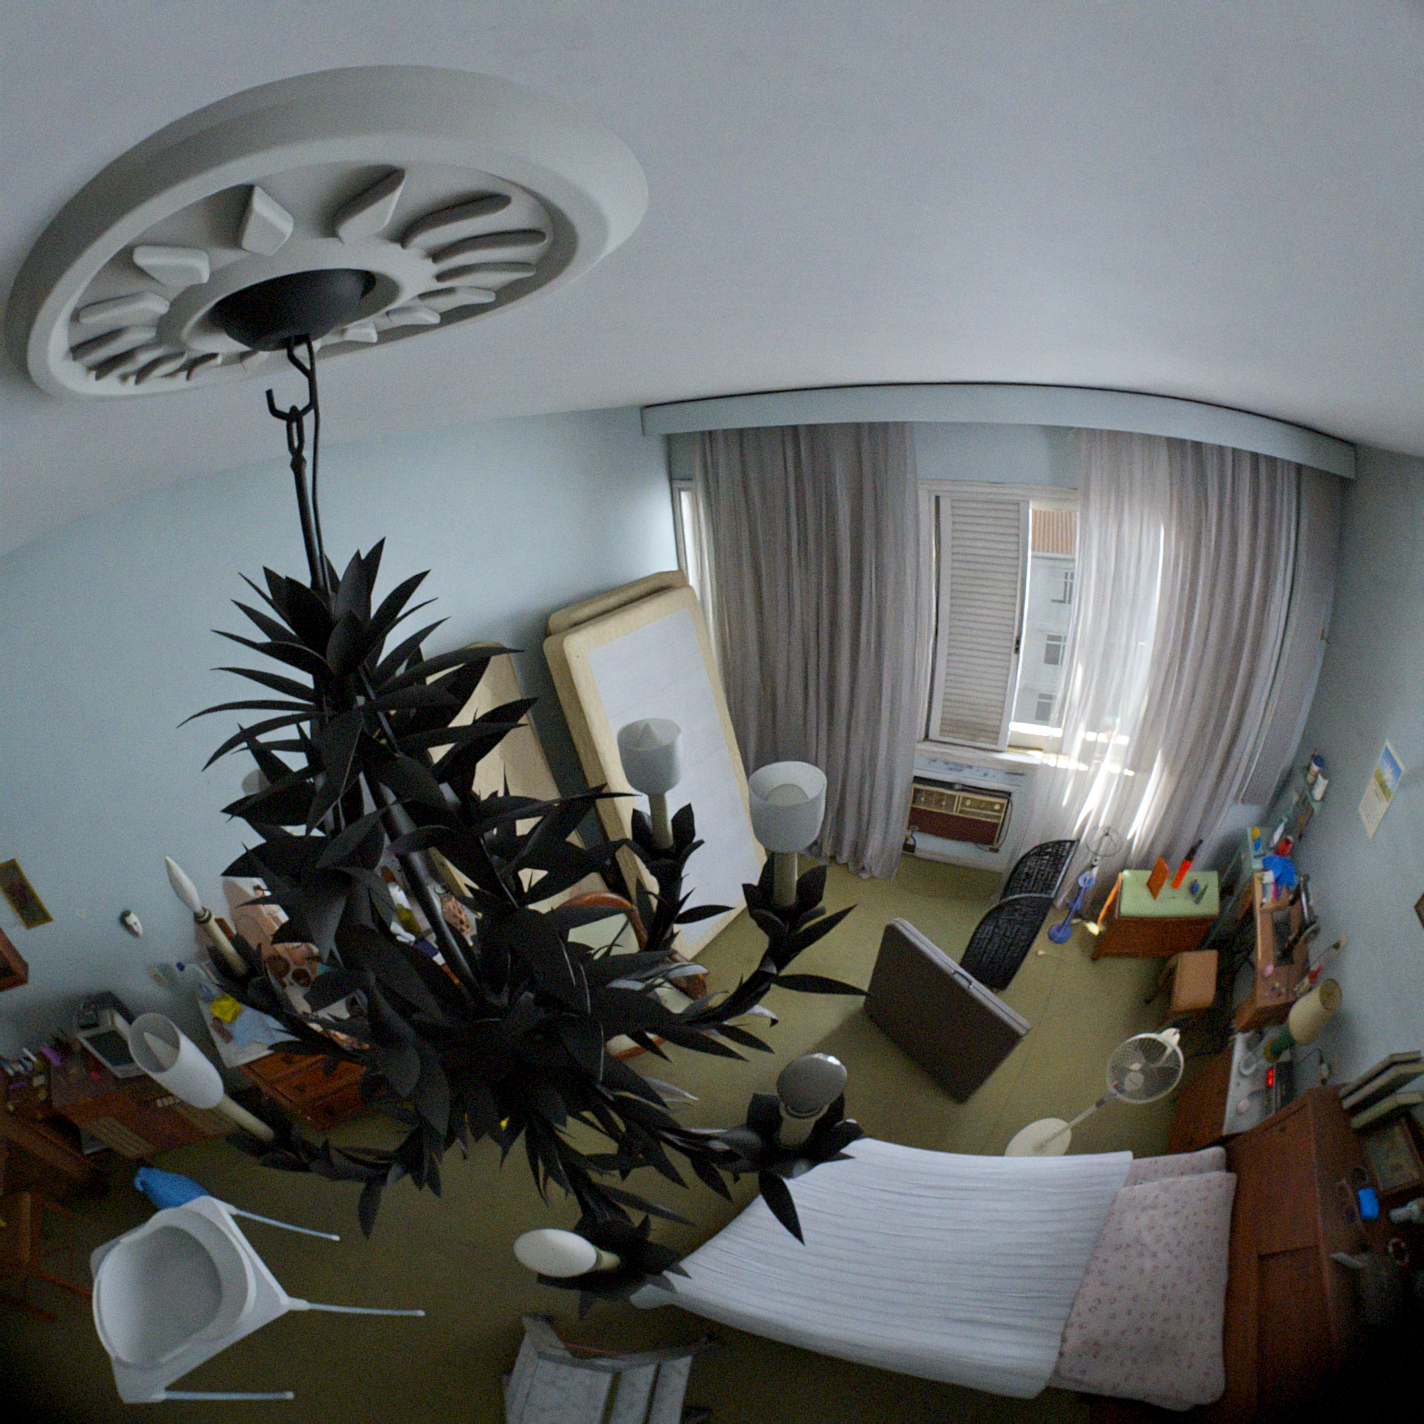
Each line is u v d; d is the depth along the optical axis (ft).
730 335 2.978
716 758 9.694
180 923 4.294
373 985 0.995
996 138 0.555
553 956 0.998
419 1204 2.929
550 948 1.020
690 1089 5.911
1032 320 2.118
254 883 5.207
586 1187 1.001
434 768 1.261
